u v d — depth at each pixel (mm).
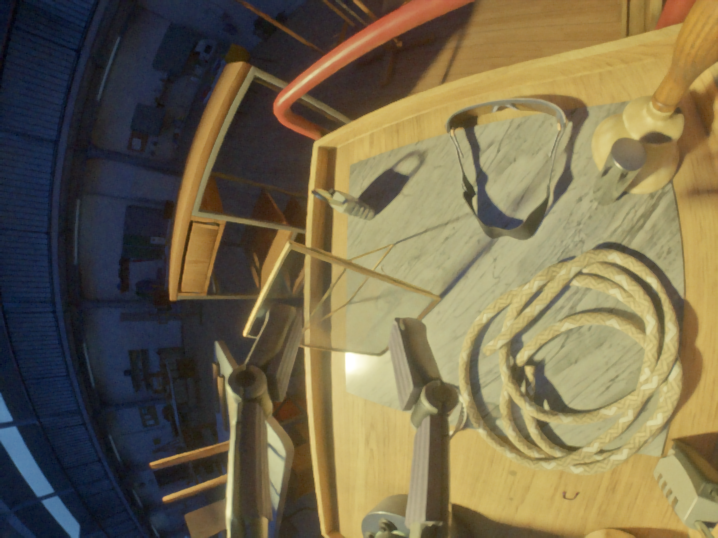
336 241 361
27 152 2808
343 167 362
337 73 1785
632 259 127
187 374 4587
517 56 855
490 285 221
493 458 195
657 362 106
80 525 4280
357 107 1580
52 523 2937
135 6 2276
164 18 2814
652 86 107
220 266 3182
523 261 201
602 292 151
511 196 209
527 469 169
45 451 3758
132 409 4883
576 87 155
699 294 94
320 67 213
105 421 4022
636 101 91
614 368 135
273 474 740
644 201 124
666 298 106
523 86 192
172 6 2533
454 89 225
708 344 86
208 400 3989
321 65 211
